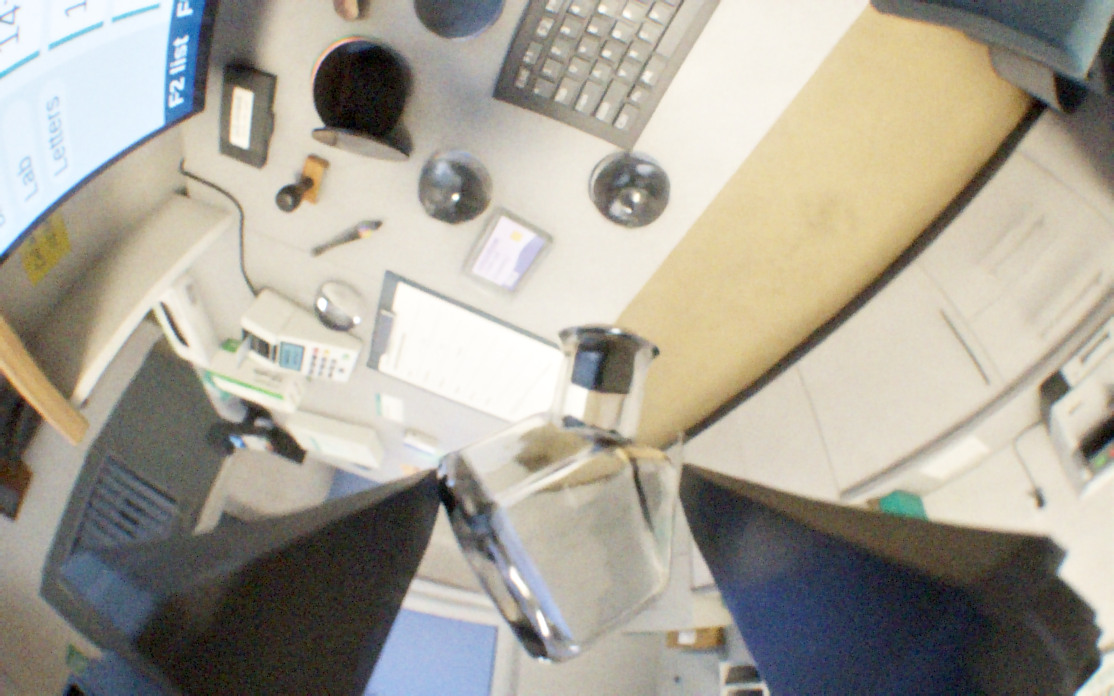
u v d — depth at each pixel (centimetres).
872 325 112.0
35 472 57.8
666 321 145.9
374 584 5.8
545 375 57.4
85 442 92.4
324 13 20.9
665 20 21.6
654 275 130.2
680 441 201.1
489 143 32.4
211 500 130.5
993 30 10.0
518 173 34.8
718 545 7.1
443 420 70.4
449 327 51.0
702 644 137.4
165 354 149.2
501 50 25.7
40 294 13.0
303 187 31.6
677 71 25.4
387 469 92.8
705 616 141.2
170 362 149.4
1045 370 47.7
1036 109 45.8
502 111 30.0
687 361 162.2
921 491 97.3
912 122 72.8
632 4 20.8
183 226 31.3
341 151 32.3
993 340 66.1
